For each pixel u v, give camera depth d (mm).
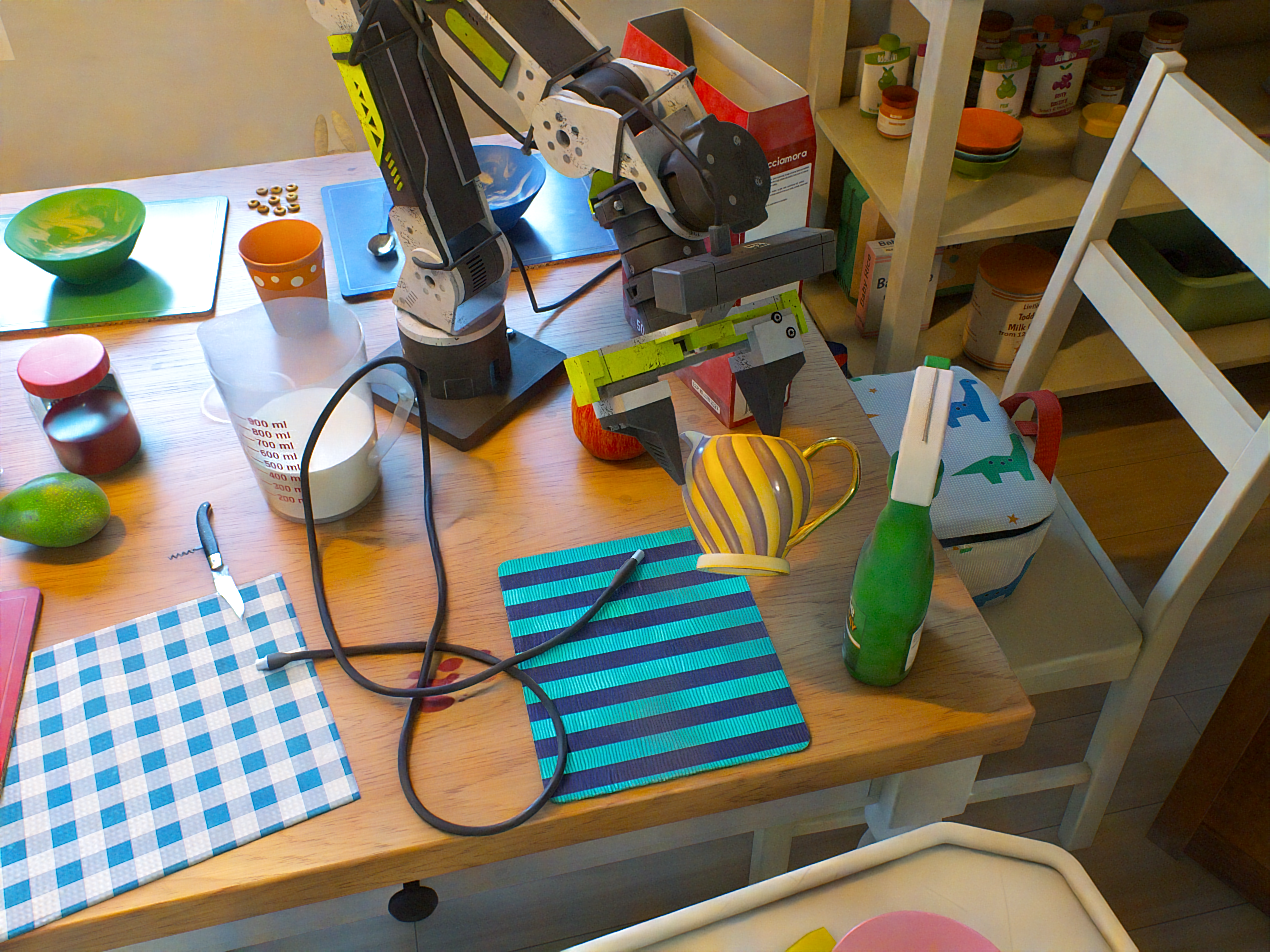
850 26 1968
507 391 1057
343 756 808
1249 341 2062
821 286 2197
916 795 904
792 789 819
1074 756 1665
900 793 897
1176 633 1248
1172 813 1516
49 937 731
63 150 1812
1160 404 2191
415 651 872
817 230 765
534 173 1265
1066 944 686
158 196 1327
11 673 855
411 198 926
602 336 1137
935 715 827
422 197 919
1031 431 1268
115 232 1235
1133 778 1640
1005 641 1246
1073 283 1365
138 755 811
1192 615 1840
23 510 913
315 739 818
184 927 759
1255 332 2079
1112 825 1590
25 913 733
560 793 783
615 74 781
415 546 946
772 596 905
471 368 1030
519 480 998
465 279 963
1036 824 1592
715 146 738
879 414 1283
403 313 1028
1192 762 1446
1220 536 1144
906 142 1889
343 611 900
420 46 894
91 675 855
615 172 761
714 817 898
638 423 777
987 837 723
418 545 947
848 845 1573
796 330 843
